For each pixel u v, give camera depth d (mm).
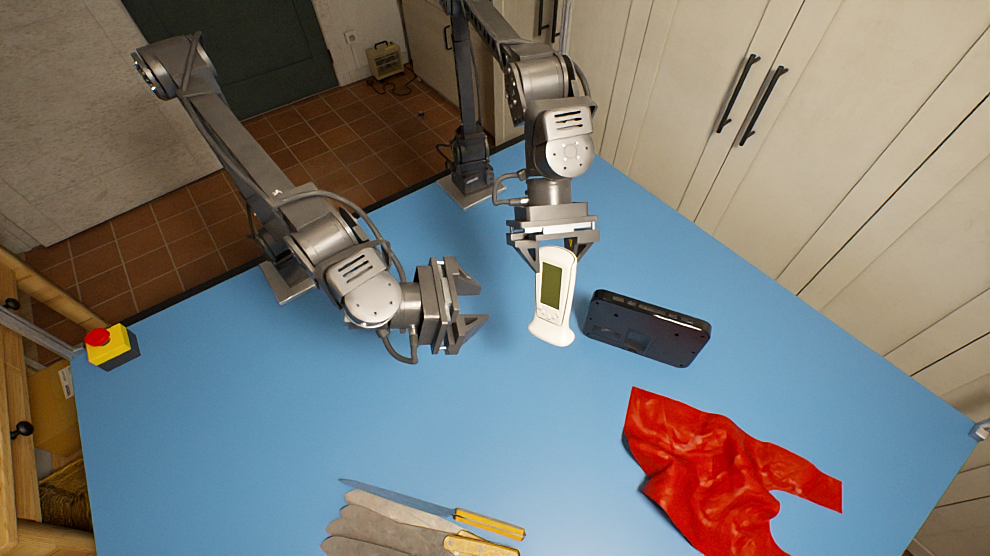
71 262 2142
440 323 492
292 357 957
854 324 1137
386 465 818
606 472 805
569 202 546
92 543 924
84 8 1799
